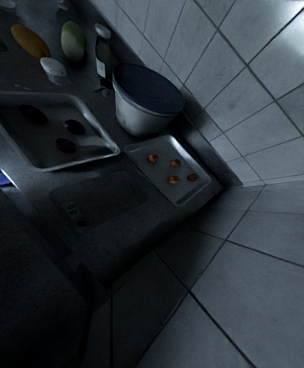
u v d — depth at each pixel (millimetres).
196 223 392
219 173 528
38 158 288
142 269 297
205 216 410
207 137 482
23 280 220
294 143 312
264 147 365
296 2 204
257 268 179
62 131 334
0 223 231
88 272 410
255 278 168
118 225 318
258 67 277
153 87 325
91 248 278
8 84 318
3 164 262
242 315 139
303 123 281
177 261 268
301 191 304
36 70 366
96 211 292
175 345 140
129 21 422
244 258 203
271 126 324
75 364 161
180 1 302
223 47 298
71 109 367
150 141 425
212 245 266
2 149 269
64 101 351
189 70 382
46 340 209
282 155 345
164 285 224
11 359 189
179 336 146
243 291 160
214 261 225
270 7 223
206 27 297
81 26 519
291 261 168
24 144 283
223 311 150
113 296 256
